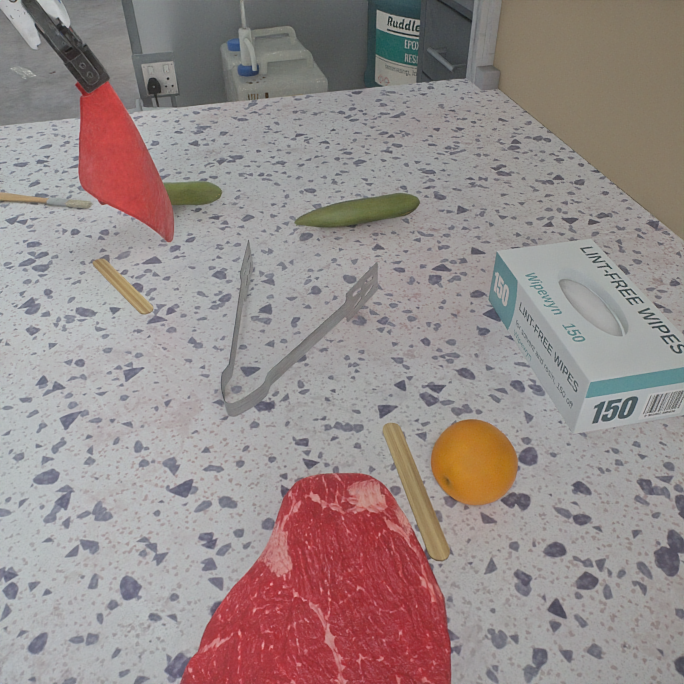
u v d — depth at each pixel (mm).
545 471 579
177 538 535
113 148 760
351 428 623
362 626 457
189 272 831
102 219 940
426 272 820
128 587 503
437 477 538
